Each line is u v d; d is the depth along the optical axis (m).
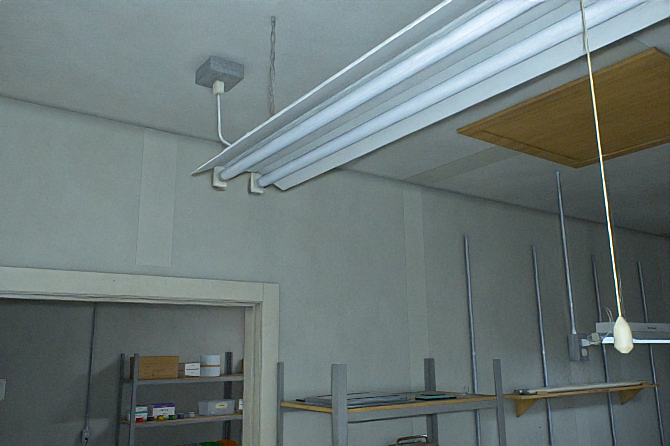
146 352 5.471
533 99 1.797
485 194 2.936
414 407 1.962
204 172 2.101
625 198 3.051
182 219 2.017
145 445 5.309
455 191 2.873
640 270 3.824
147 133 2.000
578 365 3.236
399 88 0.973
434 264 2.713
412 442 2.390
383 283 2.505
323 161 1.278
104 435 5.122
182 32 1.408
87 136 1.878
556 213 3.376
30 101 1.786
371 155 2.322
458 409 2.081
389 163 2.425
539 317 3.094
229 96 1.766
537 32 0.769
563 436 3.038
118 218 1.887
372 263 2.490
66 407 4.988
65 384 5.017
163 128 2.014
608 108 1.876
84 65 1.565
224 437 5.760
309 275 2.286
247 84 1.688
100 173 1.880
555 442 2.989
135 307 5.490
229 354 5.959
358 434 2.280
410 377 2.493
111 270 1.843
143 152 1.979
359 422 2.293
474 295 2.837
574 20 0.719
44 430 4.859
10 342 4.834
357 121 1.110
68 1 1.279
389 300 2.507
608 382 3.215
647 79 1.676
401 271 2.581
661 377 3.750
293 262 2.253
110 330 5.318
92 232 1.831
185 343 5.709
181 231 2.006
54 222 1.770
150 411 5.297
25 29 1.388
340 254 2.397
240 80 1.576
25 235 1.717
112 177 1.901
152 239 1.940
